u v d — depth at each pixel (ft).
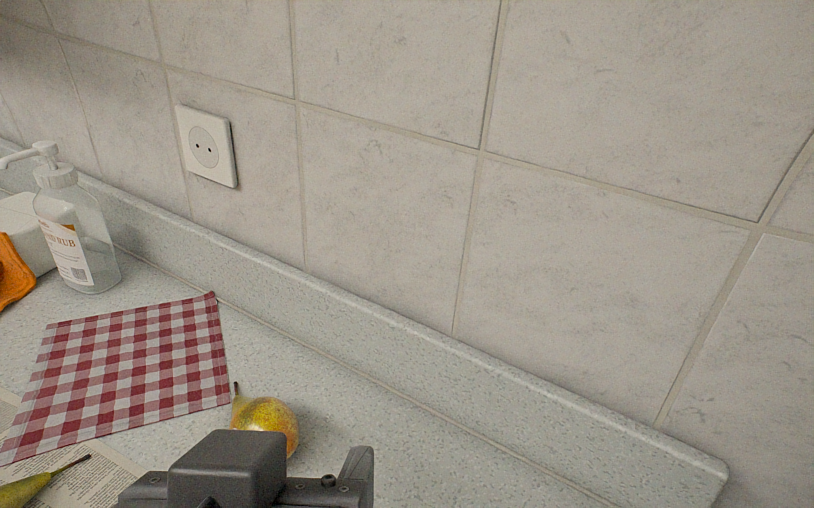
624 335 1.401
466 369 1.675
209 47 1.755
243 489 0.552
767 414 1.293
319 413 1.828
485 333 1.666
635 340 1.390
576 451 1.577
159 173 2.271
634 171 1.194
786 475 1.345
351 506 0.619
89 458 1.638
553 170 1.303
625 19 1.070
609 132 1.185
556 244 1.386
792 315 1.161
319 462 1.665
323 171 1.731
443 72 1.338
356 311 1.845
